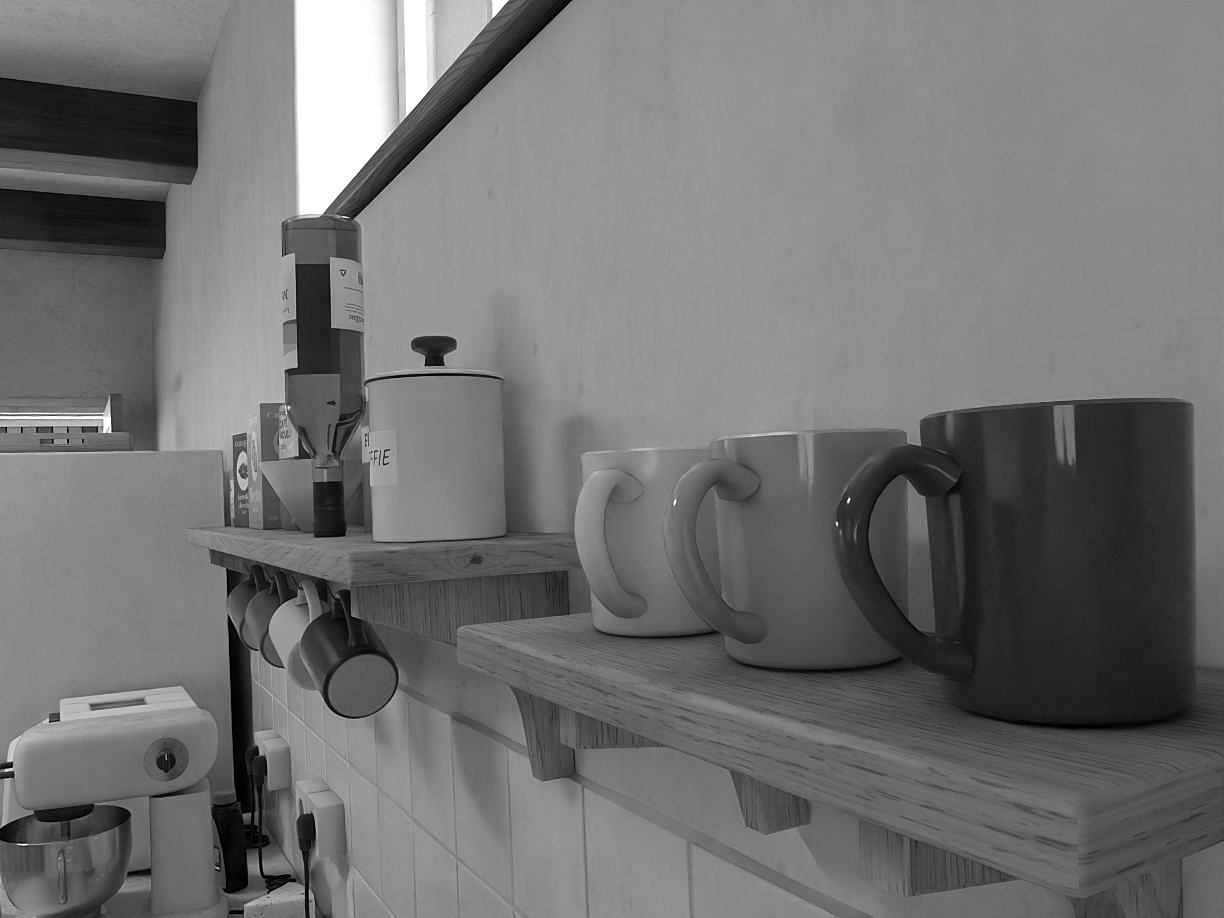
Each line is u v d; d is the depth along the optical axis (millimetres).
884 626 297
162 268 4162
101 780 1527
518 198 894
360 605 733
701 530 488
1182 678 280
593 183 769
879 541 384
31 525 2036
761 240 587
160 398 4319
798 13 552
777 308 575
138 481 2141
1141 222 378
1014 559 283
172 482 2174
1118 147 385
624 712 394
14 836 1570
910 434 487
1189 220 361
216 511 2217
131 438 2253
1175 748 253
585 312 784
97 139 2888
